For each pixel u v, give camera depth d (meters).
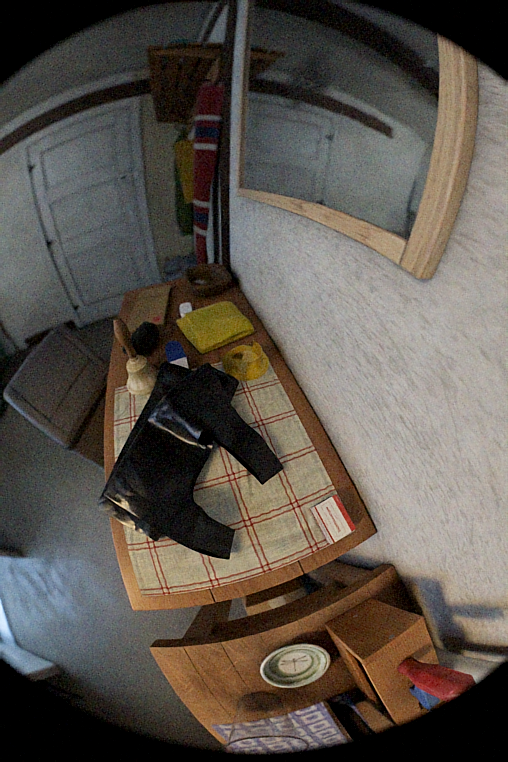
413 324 0.161
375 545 0.254
